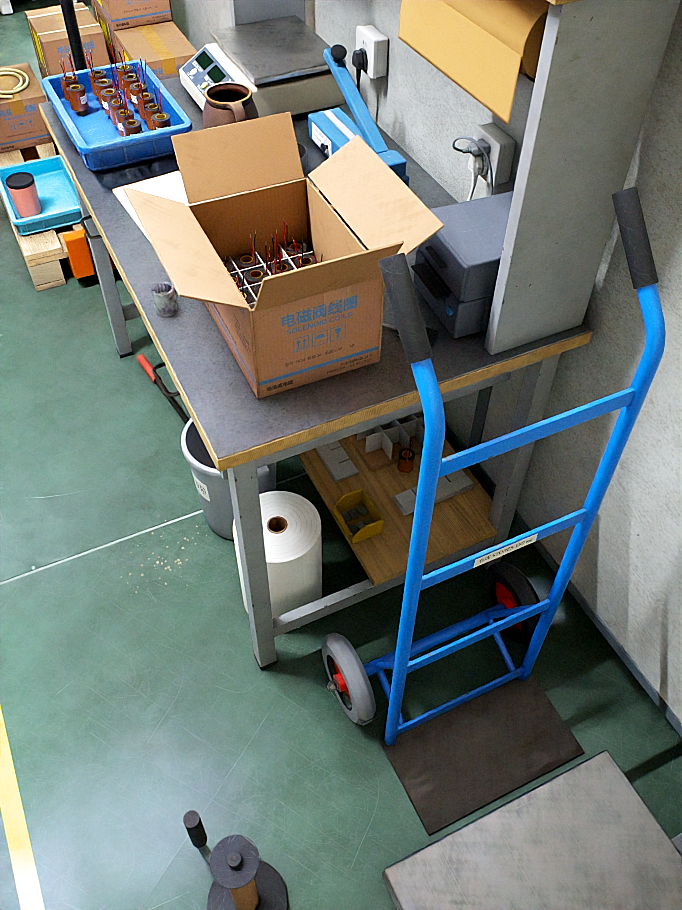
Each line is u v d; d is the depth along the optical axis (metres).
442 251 1.335
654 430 1.389
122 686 1.797
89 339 2.557
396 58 1.766
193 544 2.049
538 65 1.026
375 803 1.639
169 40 2.847
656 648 1.596
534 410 1.575
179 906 1.512
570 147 1.118
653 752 1.714
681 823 1.620
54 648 1.855
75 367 2.472
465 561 1.270
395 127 1.870
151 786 1.655
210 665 1.832
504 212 1.376
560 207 1.193
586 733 1.739
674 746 1.723
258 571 1.535
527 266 1.252
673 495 1.399
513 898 1.456
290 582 1.737
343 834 1.599
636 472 1.472
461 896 1.457
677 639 1.524
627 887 1.470
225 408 1.282
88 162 1.724
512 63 1.123
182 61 2.778
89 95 1.951
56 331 2.581
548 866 1.492
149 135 1.724
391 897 1.526
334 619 1.913
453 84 1.600
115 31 2.892
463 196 1.701
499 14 1.120
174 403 2.346
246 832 1.599
